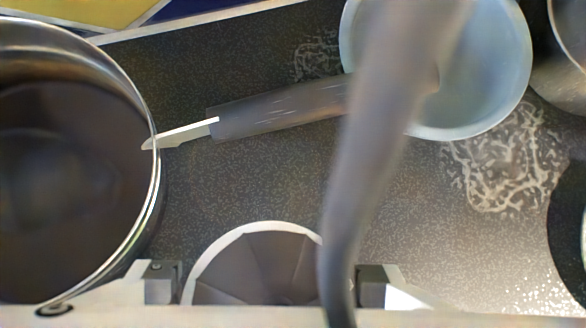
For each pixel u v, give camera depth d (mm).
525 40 378
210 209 381
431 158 410
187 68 400
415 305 157
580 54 368
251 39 411
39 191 365
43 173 368
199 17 403
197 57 402
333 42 419
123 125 383
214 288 170
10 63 346
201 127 306
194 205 380
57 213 365
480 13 405
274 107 299
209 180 385
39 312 126
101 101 384
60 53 337
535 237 408
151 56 398
